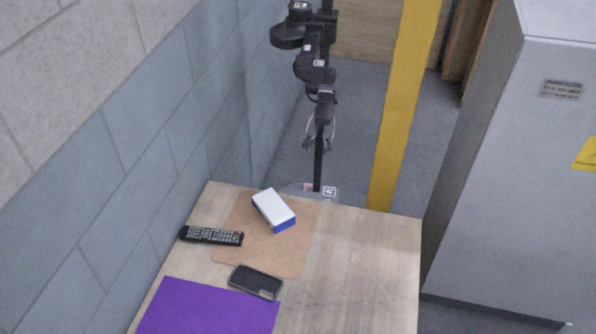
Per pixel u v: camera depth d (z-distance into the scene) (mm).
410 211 2238
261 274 1251
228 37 1487
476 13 2746
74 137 808
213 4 1318
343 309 1180
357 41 3238
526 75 1041
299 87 2924
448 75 3061
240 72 1675
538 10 1088
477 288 1680
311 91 1370
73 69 773
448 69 3014
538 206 1318
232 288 1224
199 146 1404
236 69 1624
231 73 1579
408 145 2608
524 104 1095
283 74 2394
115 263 1025
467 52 2922
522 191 1292
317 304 1191
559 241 1399
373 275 1257
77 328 920
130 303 1131
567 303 1612
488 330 1782
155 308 1173
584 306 1600
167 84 1123
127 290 1103
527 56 1009
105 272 989
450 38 3008
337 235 1359
